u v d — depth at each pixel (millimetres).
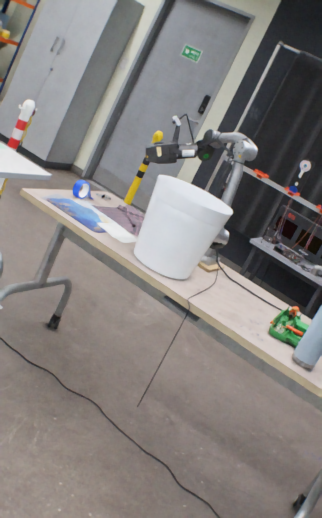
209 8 5222
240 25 5101
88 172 5854
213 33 5225
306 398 1997
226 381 3158
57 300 3132
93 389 2507
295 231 4114
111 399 2499
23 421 2089
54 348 2669
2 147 2554
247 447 2621
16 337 2600
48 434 2088
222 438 2602
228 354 3504
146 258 1967
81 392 2443
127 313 3393
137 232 2285
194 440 2488
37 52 5452
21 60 5548
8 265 3241
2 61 6239
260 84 4733
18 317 2772
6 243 3505
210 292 2035
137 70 5574
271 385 3366
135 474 2101
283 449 2741
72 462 2006
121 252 1995
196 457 2375
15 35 6136
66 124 5444
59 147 5550
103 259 2335
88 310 3196
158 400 2666
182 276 1996
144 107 5602
